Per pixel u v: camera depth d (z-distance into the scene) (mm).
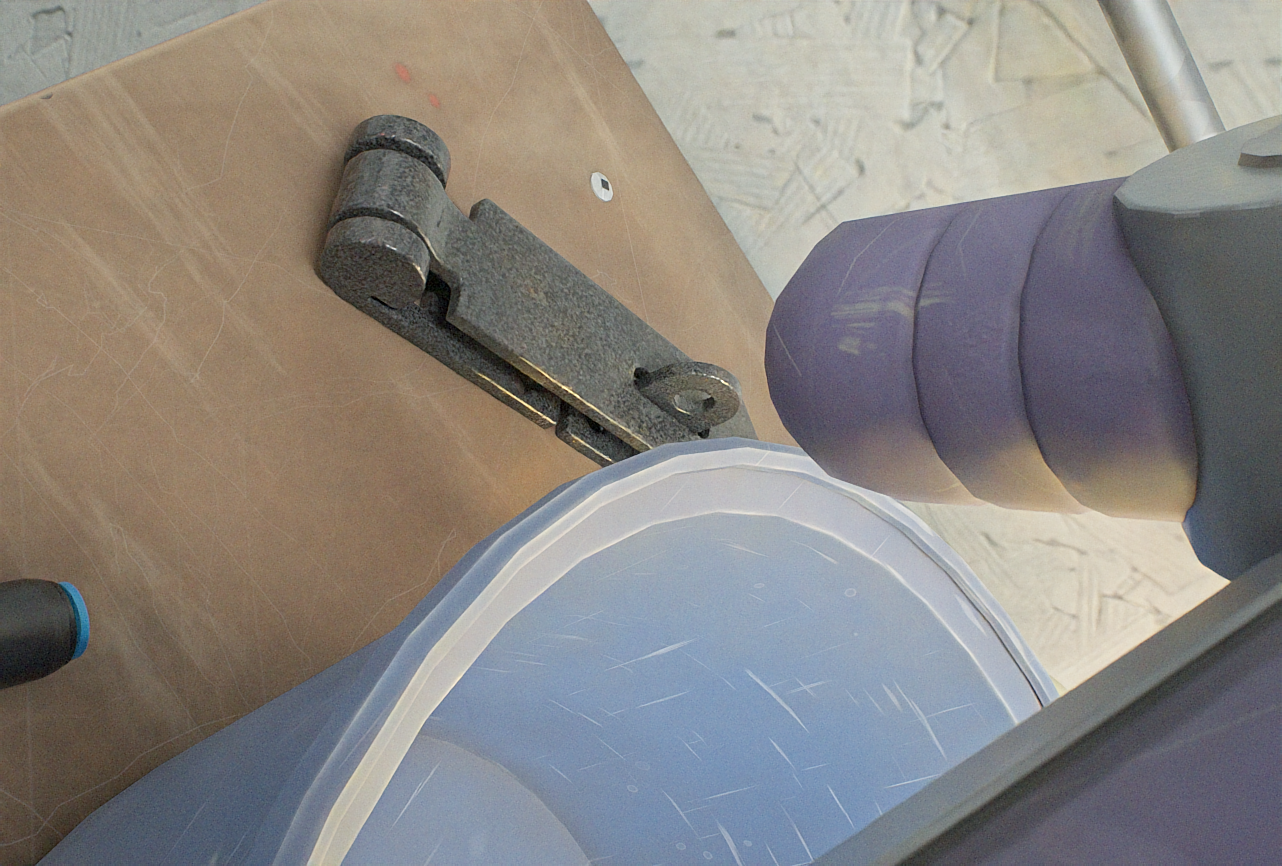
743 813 185
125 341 168
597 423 246
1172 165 56
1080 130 279
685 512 115
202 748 126
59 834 140
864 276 66
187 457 169
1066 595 355
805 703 169
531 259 225
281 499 180
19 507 148
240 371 181
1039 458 60
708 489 117
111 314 167
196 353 176
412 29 242
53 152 168
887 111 294
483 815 186
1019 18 270
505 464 222
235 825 86
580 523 99
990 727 163
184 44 194
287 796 69
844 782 176
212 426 174
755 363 312
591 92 290
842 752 173
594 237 271
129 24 372
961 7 274
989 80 280
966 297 60
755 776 181
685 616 153
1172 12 258
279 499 179
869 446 67
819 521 135
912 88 289
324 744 72
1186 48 240
